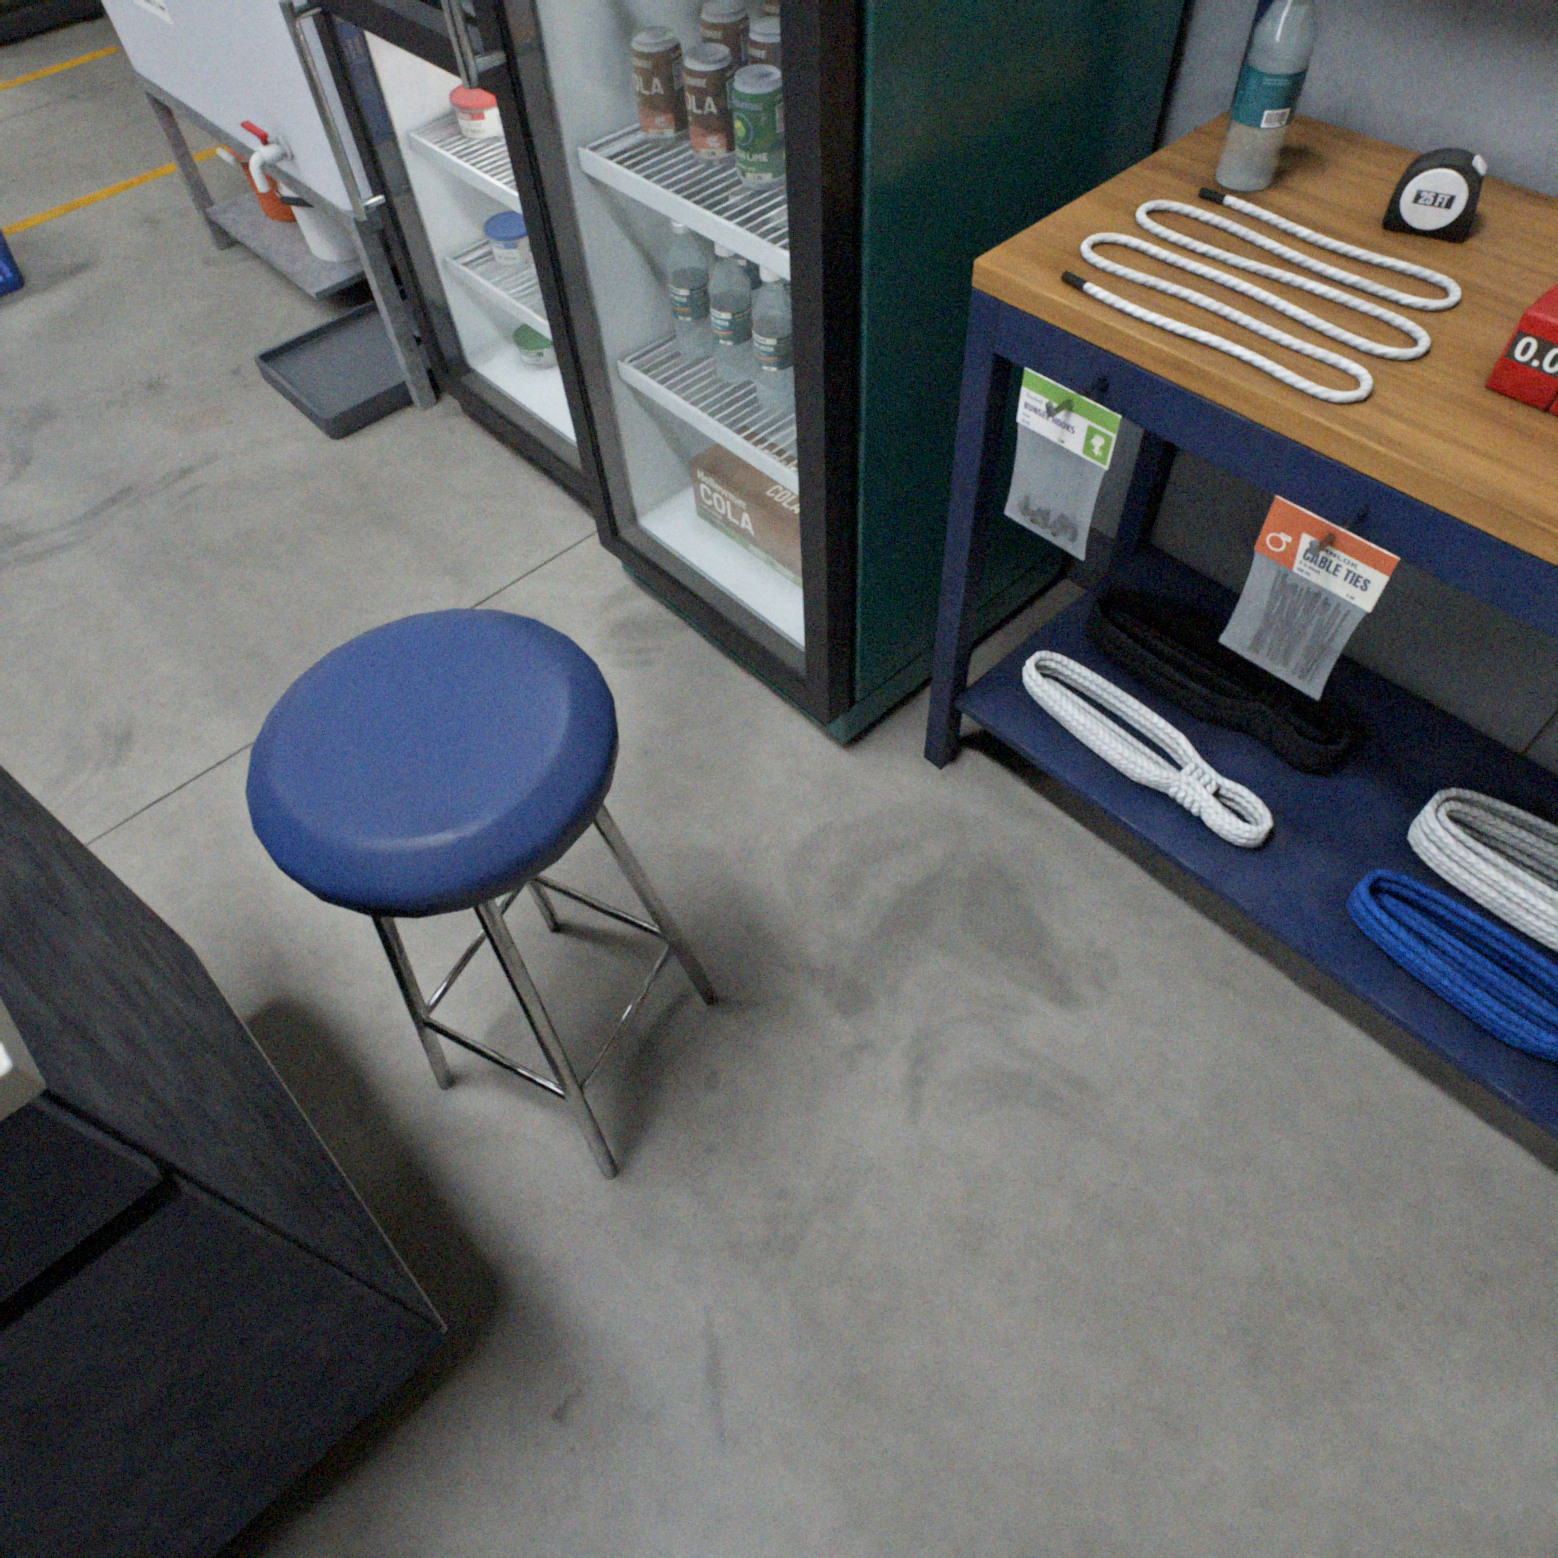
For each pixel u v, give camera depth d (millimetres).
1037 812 1738
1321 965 1375
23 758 1911
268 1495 1115
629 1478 1233
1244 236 1114
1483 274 1060
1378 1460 1208
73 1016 762
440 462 2348
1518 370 926
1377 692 1621
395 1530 1215
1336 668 1652
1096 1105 1457
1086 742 1572
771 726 1870
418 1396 1292
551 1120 1481
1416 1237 1341
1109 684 1590
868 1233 1375
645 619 2037
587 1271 1365
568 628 2033
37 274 2915
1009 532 1765
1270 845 1474
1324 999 1529
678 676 1949
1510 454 902
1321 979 1547
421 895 886
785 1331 1314
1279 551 981
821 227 1080
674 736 1867
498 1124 1482
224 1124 948
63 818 1828
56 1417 775
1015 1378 1272
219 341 2675
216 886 1732
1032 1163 1416
